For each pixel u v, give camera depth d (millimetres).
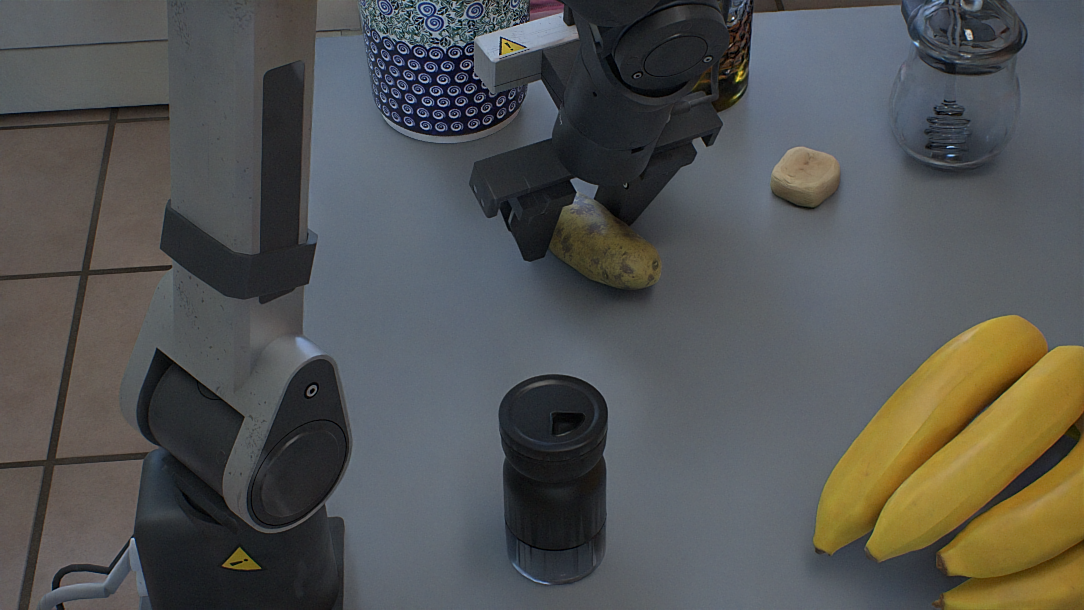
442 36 1081
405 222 1086
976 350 860
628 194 1028
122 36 2432
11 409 2080
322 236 1077
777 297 1027
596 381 977
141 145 2469
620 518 902
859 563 877
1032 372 852
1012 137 1140
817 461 929
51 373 2125
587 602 861
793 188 1081
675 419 954
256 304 719
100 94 2495
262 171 685
